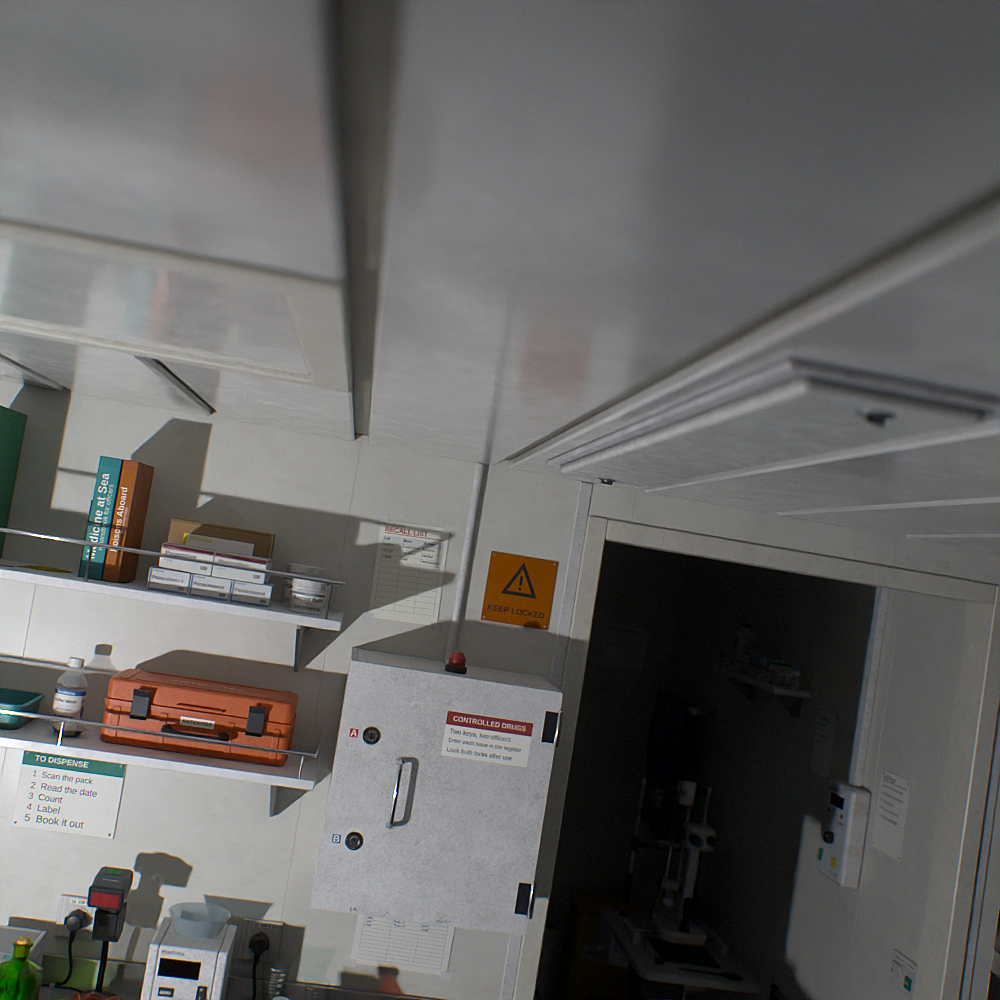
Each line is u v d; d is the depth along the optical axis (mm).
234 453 2530
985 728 2695
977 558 2719
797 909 3698
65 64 579
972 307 743
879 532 2677
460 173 646
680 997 3786
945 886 2718
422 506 2573
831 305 810
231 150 672
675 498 2640
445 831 2281
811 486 1943
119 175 762
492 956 2558
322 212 770
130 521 2309
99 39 541
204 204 799
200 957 2274
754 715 4355
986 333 800
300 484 2544
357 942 2523
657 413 1404
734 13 421
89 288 1209
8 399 2479
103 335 1543
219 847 2498
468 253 813
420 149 618
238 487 2529
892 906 3108
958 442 1265
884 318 804
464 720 2293
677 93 496
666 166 584
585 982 5175
